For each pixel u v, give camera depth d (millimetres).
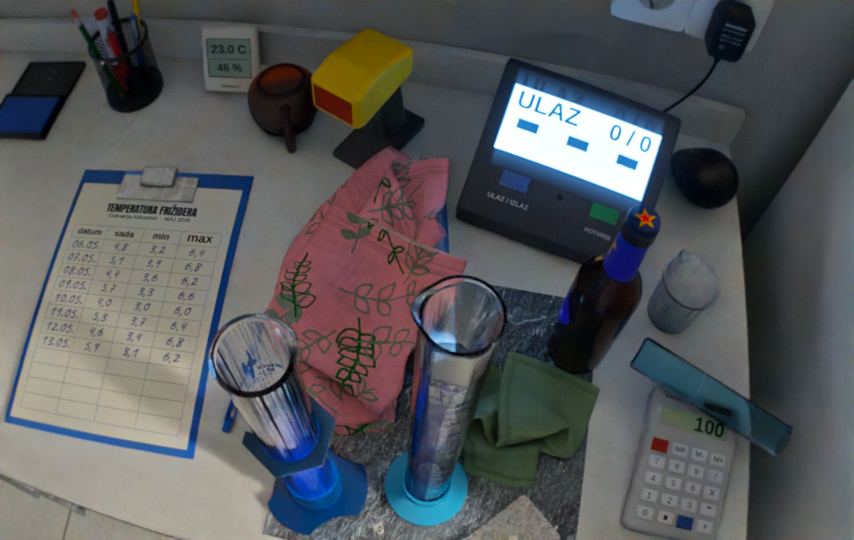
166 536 1377
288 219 734
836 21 628
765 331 781
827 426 583
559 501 595
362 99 634
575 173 699
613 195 694
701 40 712
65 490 569
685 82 773
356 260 691
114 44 707
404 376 651
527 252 727
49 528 1351
